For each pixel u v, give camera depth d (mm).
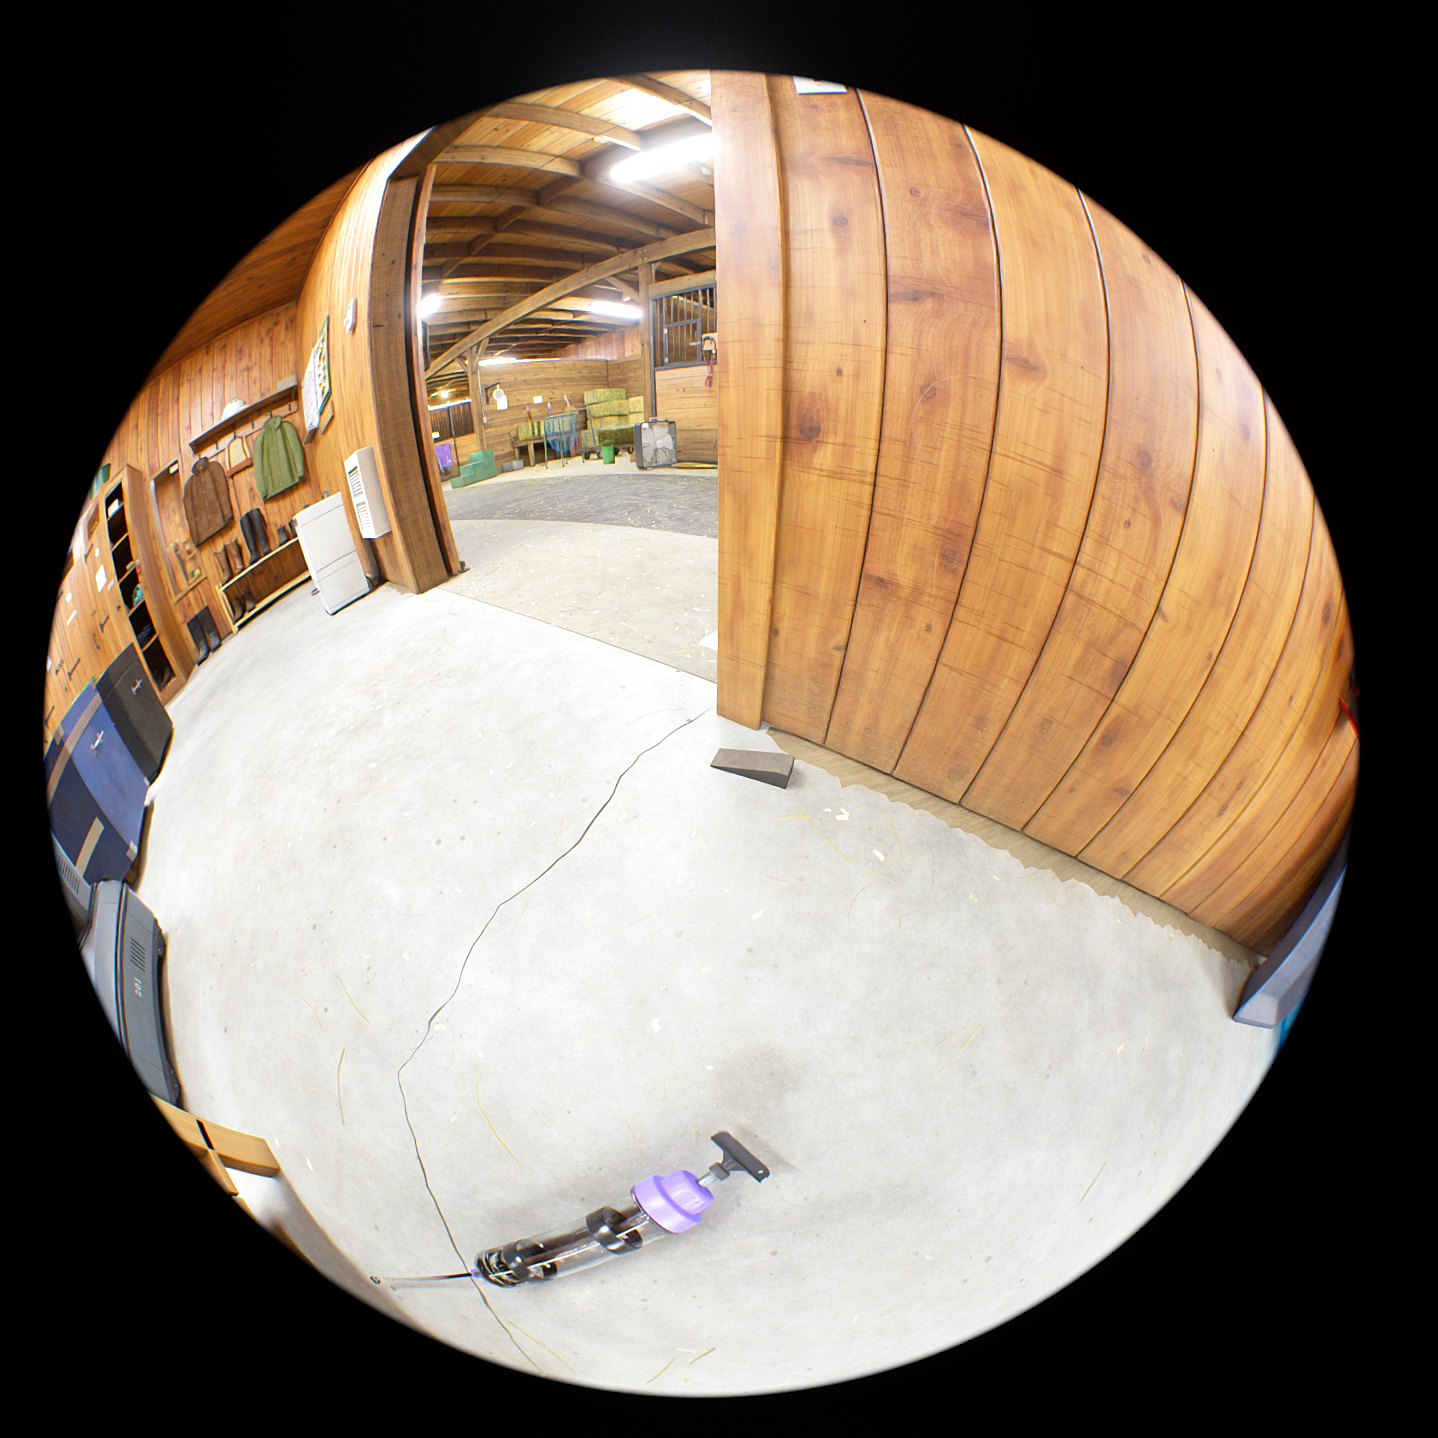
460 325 3573
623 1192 225
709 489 2649
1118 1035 241
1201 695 226
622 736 728
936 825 567
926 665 490
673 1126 290
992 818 546
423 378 887
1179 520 165
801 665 613
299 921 400
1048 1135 182
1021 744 455
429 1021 348
